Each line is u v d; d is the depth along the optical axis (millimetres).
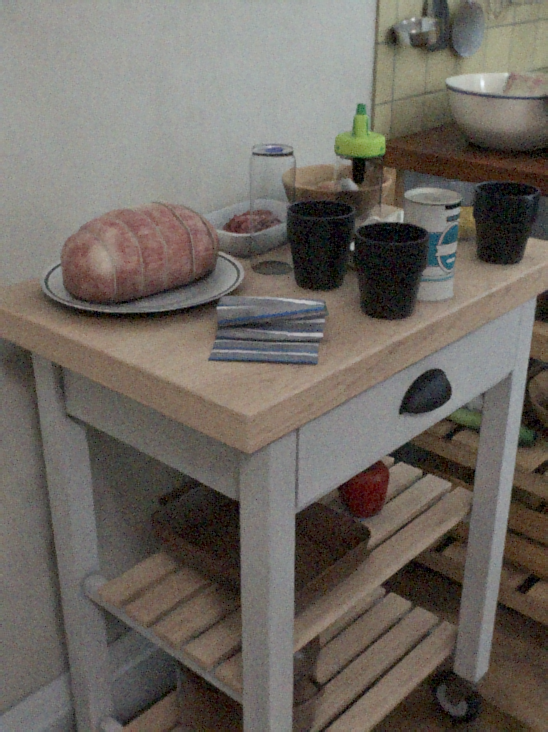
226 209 1363
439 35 1806
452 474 2141
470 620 1550
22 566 1410
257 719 1120
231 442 895
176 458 1081
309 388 926
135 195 1364
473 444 1830
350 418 1042
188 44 1355
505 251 1234
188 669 1339
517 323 1296
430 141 1759
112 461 1488
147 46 1301
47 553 1441
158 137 1364
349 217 1119
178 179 1418
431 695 1731
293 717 1357
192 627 1220
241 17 1417
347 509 1439
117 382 994
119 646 1616
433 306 1111
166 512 1379
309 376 939
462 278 1199
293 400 912
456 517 1450
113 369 991
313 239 1116
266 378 934
